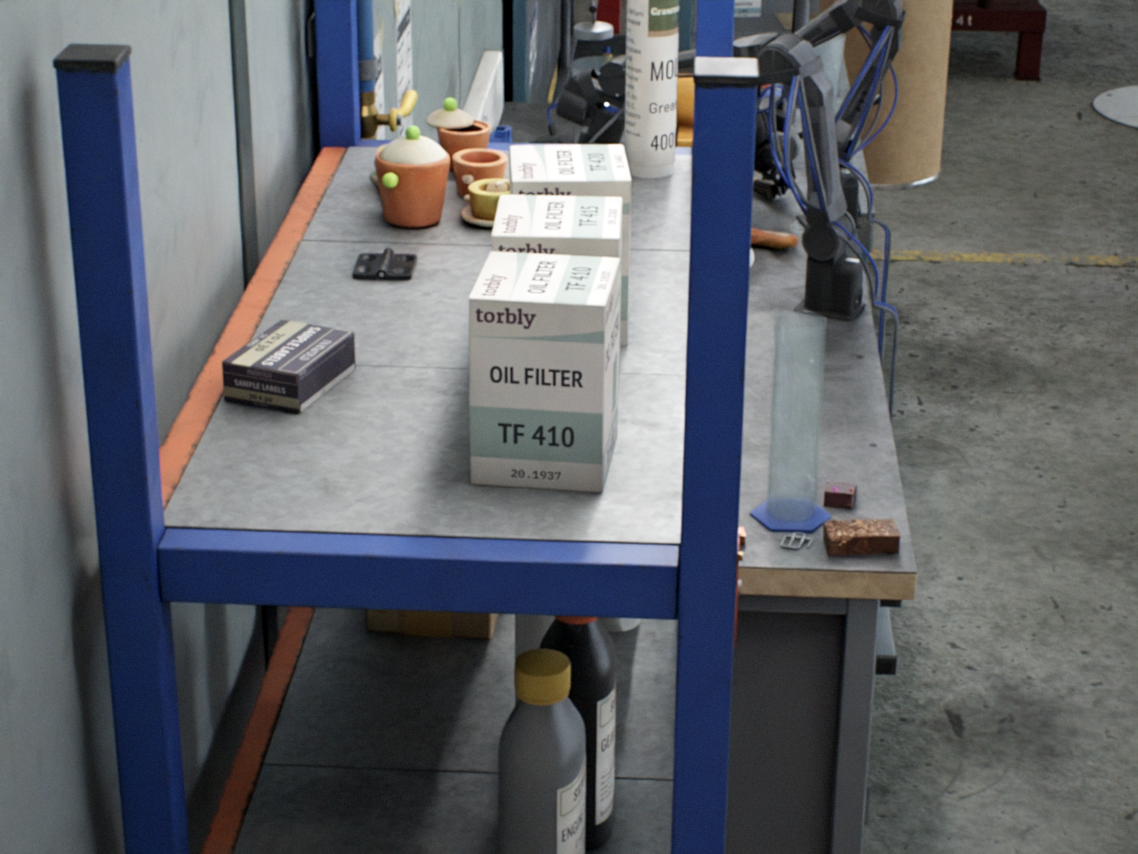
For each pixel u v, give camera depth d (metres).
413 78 3.109
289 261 2.104
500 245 1.726
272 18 2.271
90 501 1.629
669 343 1.919
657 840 1.931
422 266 2.090
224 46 2.044
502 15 4.958
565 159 1.901
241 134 2.114
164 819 1.650
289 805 1.976
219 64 2.025
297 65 2.422
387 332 1.938
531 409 1.628
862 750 2.847
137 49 1.726
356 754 2.052
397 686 2.163
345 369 1.841
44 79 1.482
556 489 1.652
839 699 2.841
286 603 1.578
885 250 3.878
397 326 1.951
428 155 2.159
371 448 1.718
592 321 1.594
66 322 1.552
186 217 1.911
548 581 1.558
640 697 2.148
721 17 2.352
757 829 2.955
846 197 3.846
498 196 2.170
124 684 1.604
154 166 1.792
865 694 2.813
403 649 2.229
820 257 3.436
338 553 1.561
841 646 2.835
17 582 1.456
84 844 1.642
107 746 1.700
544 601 1.564
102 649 1.676
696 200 1.429
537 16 5.018
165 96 1.822
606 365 1.620
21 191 1.438
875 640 2.781
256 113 2.203
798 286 3.599
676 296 2.023
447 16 3.509
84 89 1.424
